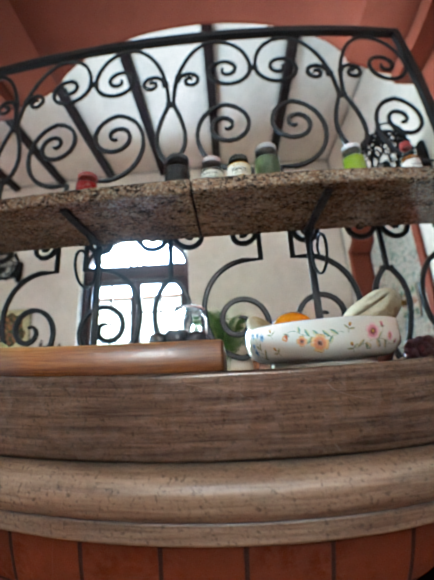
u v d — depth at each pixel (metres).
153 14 1.893
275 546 0.335
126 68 2.643
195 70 2.775
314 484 0.303
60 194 0.855
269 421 0.358
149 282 3.945
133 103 3.110
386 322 0.469
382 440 0.342
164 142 3.704
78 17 1.729
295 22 1.875
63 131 3.404
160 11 1.883
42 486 0.319
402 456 0.316
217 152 3.837
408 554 0.315
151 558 0.340
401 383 0.358
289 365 0.515
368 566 0.317
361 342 0.448
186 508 0.304
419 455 0.313
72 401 0.381
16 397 0.387
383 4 1.388
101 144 3.666
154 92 2.994
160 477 0.323
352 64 1.326
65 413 0.377
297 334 0.469
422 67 1.609
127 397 0.378
